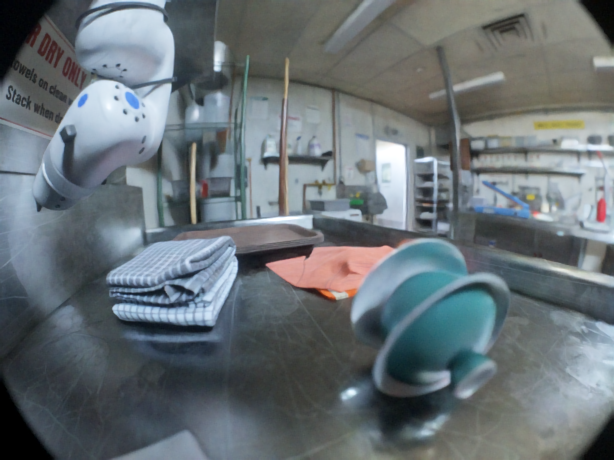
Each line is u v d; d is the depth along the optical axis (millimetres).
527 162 1983
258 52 1585
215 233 614
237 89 2007
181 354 132
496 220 1014
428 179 3876
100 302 173
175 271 163
